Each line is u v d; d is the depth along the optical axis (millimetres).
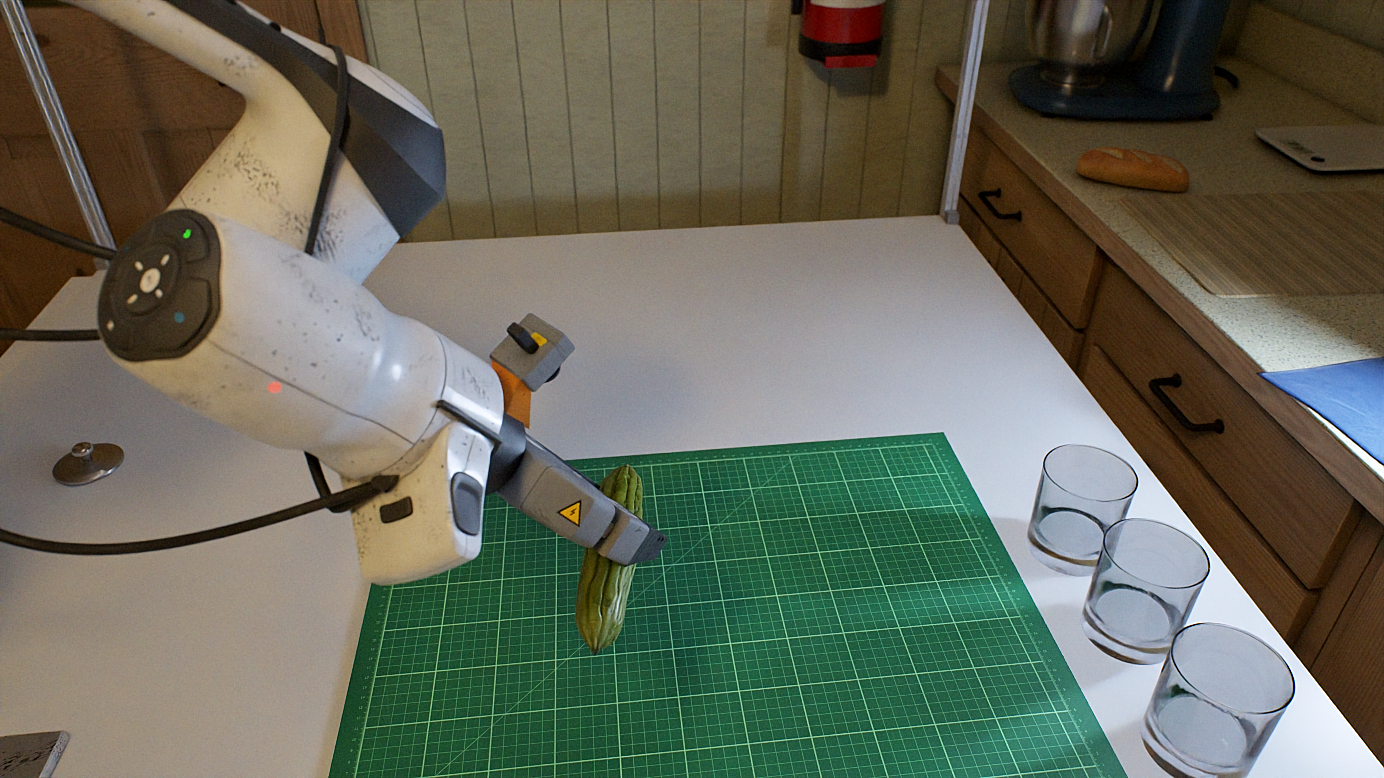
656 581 896
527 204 1960
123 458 1047
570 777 730
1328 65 1704
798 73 1872
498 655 825
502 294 1349
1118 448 1062
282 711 783
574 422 1103
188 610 872
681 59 1831
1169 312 1171
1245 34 1912
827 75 1881
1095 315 1439
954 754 746
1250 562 1093
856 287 1363
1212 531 1159
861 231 1511
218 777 734
